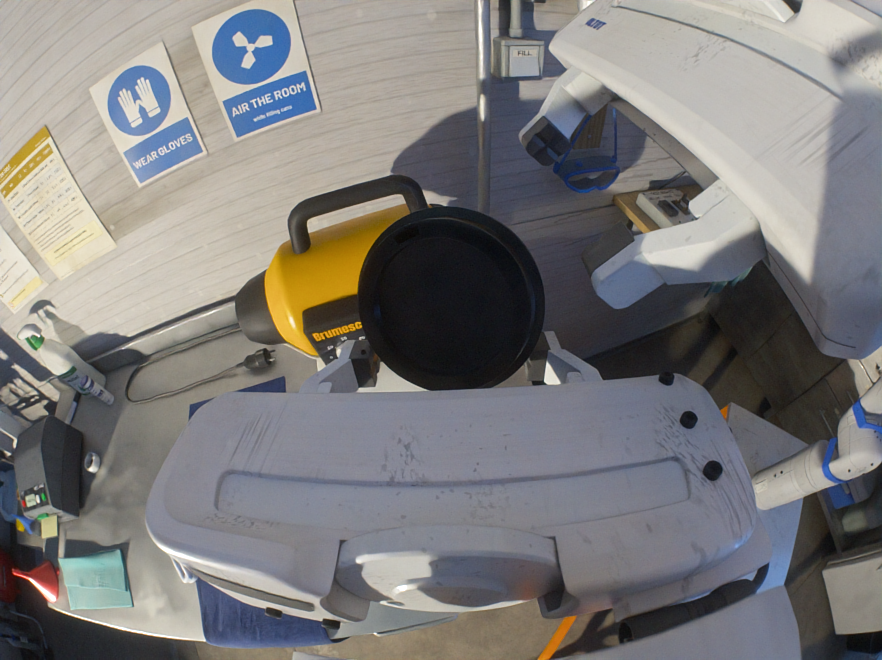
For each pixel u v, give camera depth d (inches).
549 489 3.46
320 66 16.02
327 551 2.82
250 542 2.51
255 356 24.28
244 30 12.47
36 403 24.85
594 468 3.51
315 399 4.69
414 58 17.34
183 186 18.26
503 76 18.04
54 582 11.80
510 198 28.55
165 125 14.56
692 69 2.65
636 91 3.36
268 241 24.45
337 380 5.83
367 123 20.02
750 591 2.16
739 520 2.57
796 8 2.12
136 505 18.32
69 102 9.54
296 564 2.48
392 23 15.15
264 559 2.38
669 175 30.90
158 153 15.64
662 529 2.73
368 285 5.61
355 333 14.70
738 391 55.43
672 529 2.70
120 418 22.75
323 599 2.61
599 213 32.95
